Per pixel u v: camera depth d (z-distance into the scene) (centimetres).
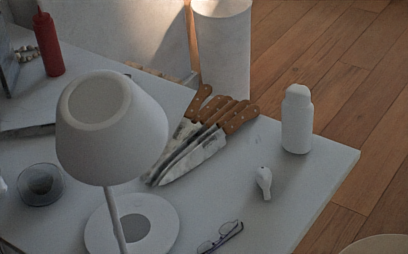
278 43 304.6
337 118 255.0
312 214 118.8
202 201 123.7
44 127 145.3
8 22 190.2
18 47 177.6
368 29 308.6
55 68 161.8
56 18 189.4
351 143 242.1
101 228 117.9
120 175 96.3
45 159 137.6
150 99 100.2
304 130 127.7
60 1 188.5
